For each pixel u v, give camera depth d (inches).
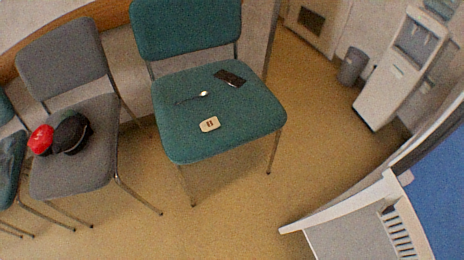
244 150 42.56
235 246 29.82
